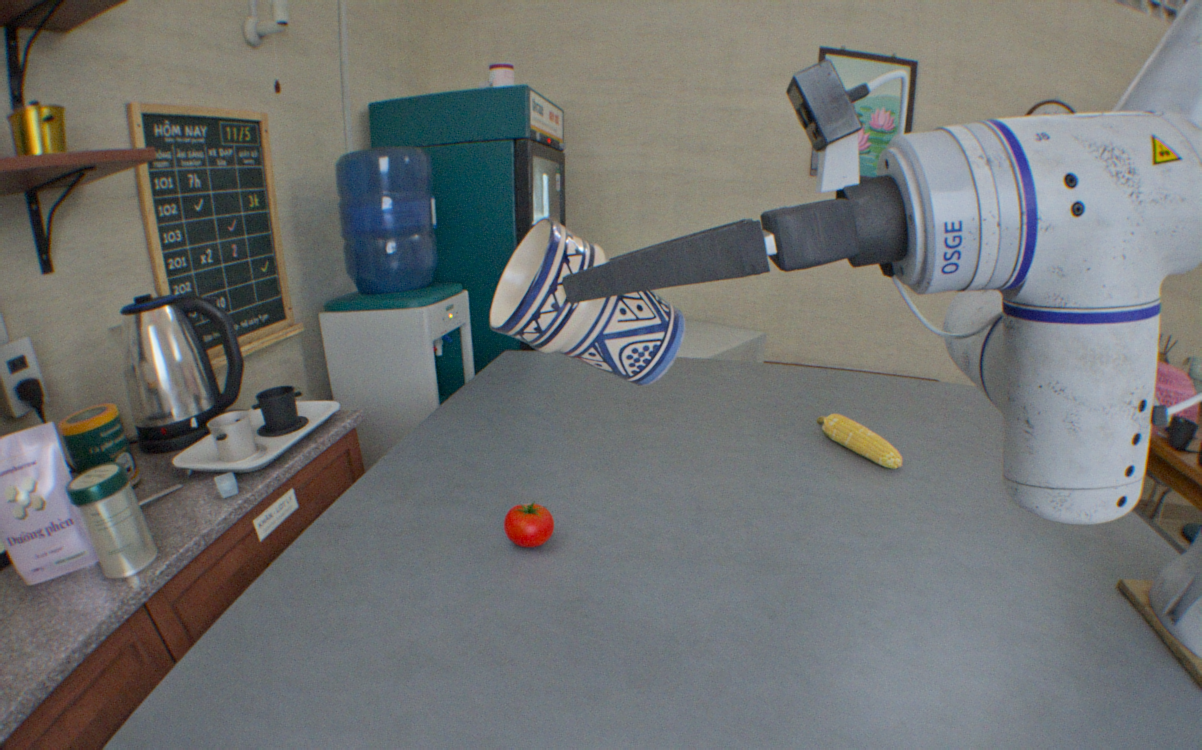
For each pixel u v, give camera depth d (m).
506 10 1.731
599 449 0.914
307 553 0.644
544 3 1.708
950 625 0.548
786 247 0.257
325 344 1.449
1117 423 0.264
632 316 0.333
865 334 2.247
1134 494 0.286
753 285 2.212
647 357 0.353
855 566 0.642
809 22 1.643
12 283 0.615
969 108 1.703
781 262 0.262
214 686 0.451
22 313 0.646
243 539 0.728
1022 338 0.287
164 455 0.832
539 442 0.936
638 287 0.286
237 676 0.465
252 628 0.524
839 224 0.259
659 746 0.428
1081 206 0.217
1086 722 0.421
